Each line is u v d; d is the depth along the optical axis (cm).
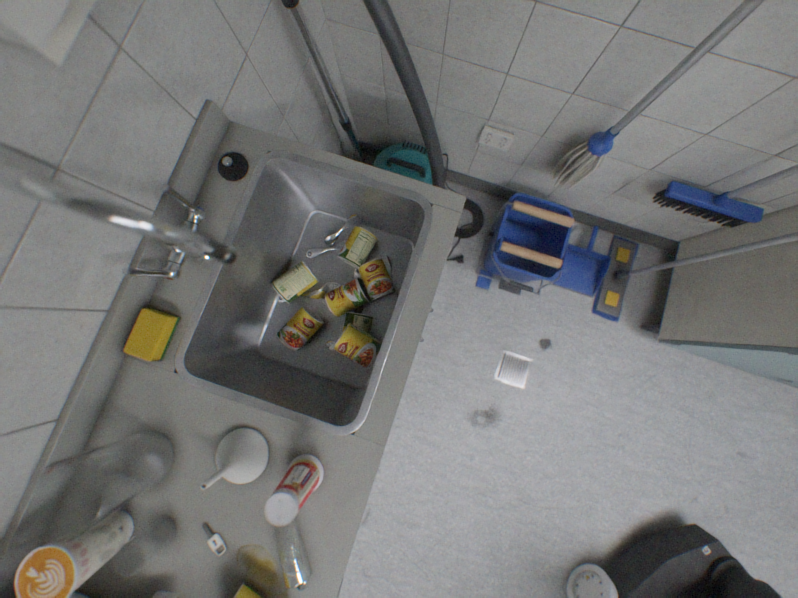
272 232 75.4
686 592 120.7
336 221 90.5
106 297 53.8
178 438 57.6
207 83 59.5
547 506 139.9
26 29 25.3
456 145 129.9
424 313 61.0
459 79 96.3
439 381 146.6
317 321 80.5
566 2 67.3
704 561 122.2
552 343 149.4
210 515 55.9
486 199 158.5
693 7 61.1
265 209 69.7
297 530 54.9
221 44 59.7
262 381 67.5
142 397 58.4
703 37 65.4
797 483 142.2
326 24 92.1
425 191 64.3
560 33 73.8
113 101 45.3
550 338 149.7
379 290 80.6
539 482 141.2
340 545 55.5
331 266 88.8
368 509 139.1
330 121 115.3
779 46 62.7
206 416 58.1
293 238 86.5
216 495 56.4
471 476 141.3
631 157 104.5
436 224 63.4
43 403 49.4
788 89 69.6
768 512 140.5
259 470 55.8
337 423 59.1
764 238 107.4
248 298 74.4
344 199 76.3
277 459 57.2
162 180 56.9
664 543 129.1
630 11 65.1
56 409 51.7
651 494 141.0
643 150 99.9
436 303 151.4
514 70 87.2
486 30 78.8
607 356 148.8
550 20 71.7
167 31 49.4
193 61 55.3
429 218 63.4
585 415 145.2
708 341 115.0
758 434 144.8
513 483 141.1
